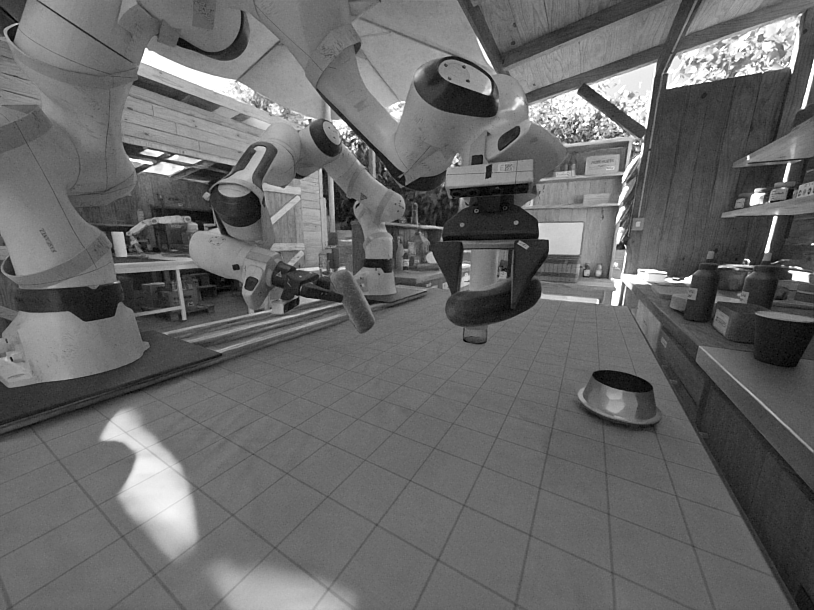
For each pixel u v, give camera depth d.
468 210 0.378
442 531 0.263
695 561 0.240
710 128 1.836
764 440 0.469
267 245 0.721
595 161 2.687
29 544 0.249
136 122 2.979
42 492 0.299
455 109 0.371
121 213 5.260
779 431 0.406
